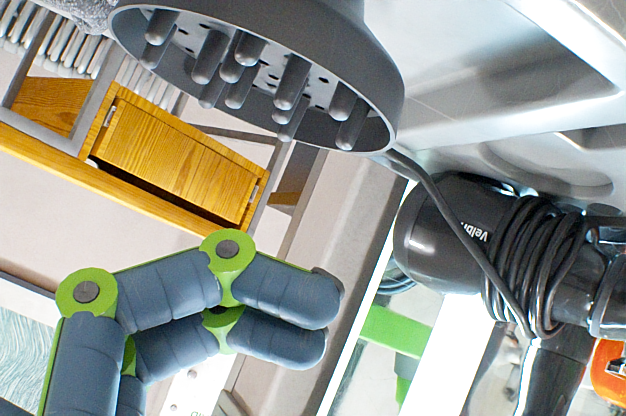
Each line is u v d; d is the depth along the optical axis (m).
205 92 0.293
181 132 1.172
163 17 0.220
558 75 0.264
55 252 1.857
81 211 1.885
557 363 0.492
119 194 1.103
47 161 0.991
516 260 0.397
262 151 2.091
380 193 0.558
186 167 1.193
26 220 1.824
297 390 0.532
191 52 0.301
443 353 0.547
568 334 0.495
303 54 0.196
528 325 0.404
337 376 0.511
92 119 1.035
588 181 0.395
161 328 0.158
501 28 0.274
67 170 1.020
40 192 1.838
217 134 1.532
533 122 0.292
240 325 0.159
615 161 0.318
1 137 0.925
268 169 1.366
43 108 1.220
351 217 0.548
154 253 1.968
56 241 1.858
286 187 0.796
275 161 1.361
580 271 0.387
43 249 1.843
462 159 0.432
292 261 0.603
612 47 0.199
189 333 0.157
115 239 1.924
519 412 0.504
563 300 0.392
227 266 0.151
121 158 1.088
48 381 0.126
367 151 0.281
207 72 0.252
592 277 0.383
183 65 0.301
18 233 1.815
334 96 0.227
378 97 0.217
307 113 0.314
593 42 0.202
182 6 0.195
